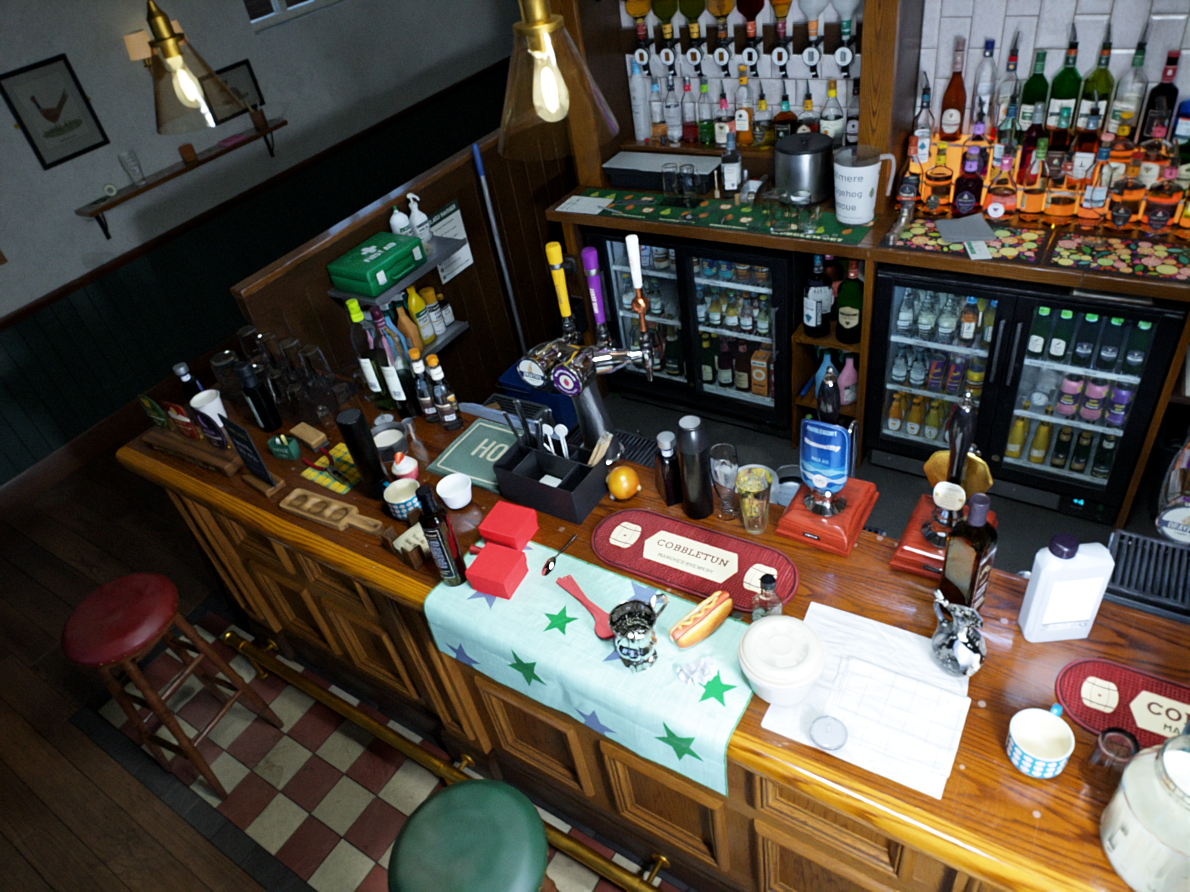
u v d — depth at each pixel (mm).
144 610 2297
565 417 3785
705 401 3630
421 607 1811
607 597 1709
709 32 3166
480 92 6195
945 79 2830
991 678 1423
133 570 3598
